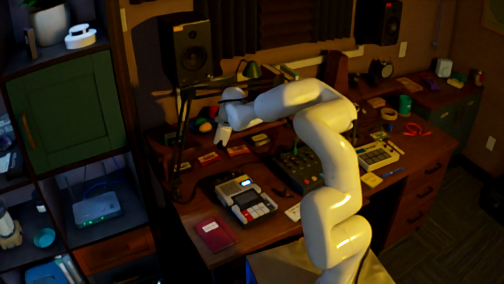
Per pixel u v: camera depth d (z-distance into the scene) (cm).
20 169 95.7
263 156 162.1
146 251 138.4
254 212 129.7
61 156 99.7
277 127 187.3
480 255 196.7
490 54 219.4
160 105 156.6
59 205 129.2
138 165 116.0
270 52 171.9
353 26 189.9
